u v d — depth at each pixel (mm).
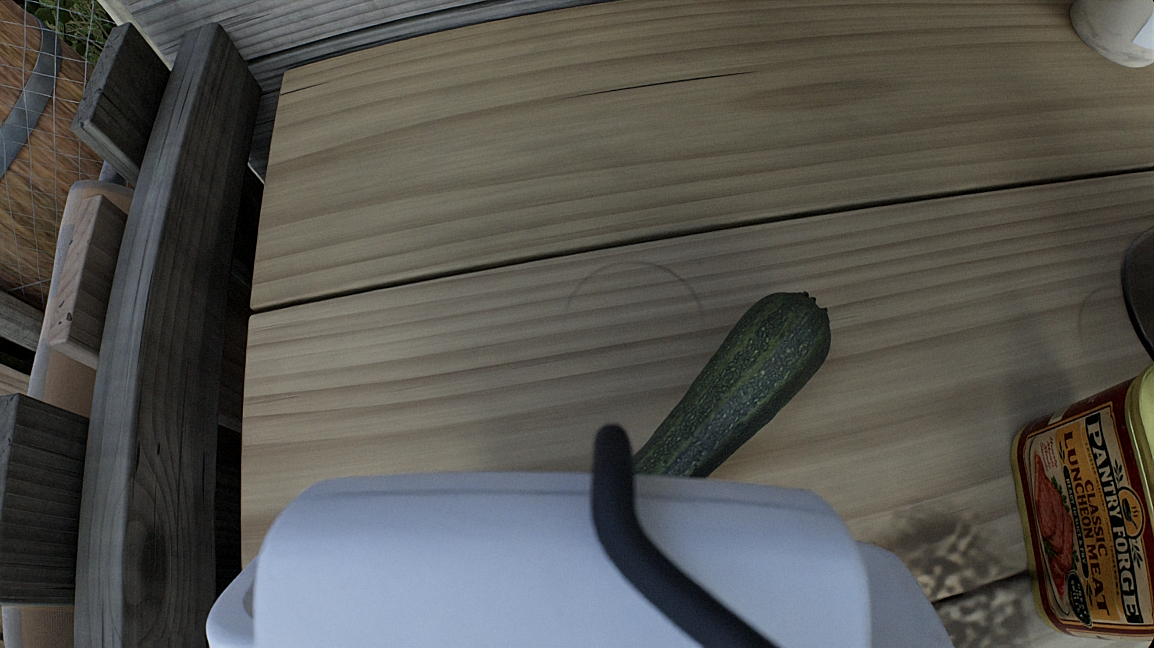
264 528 245
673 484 62
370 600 51
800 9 349
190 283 279
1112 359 240
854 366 253
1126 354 240
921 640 120
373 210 309
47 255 832
